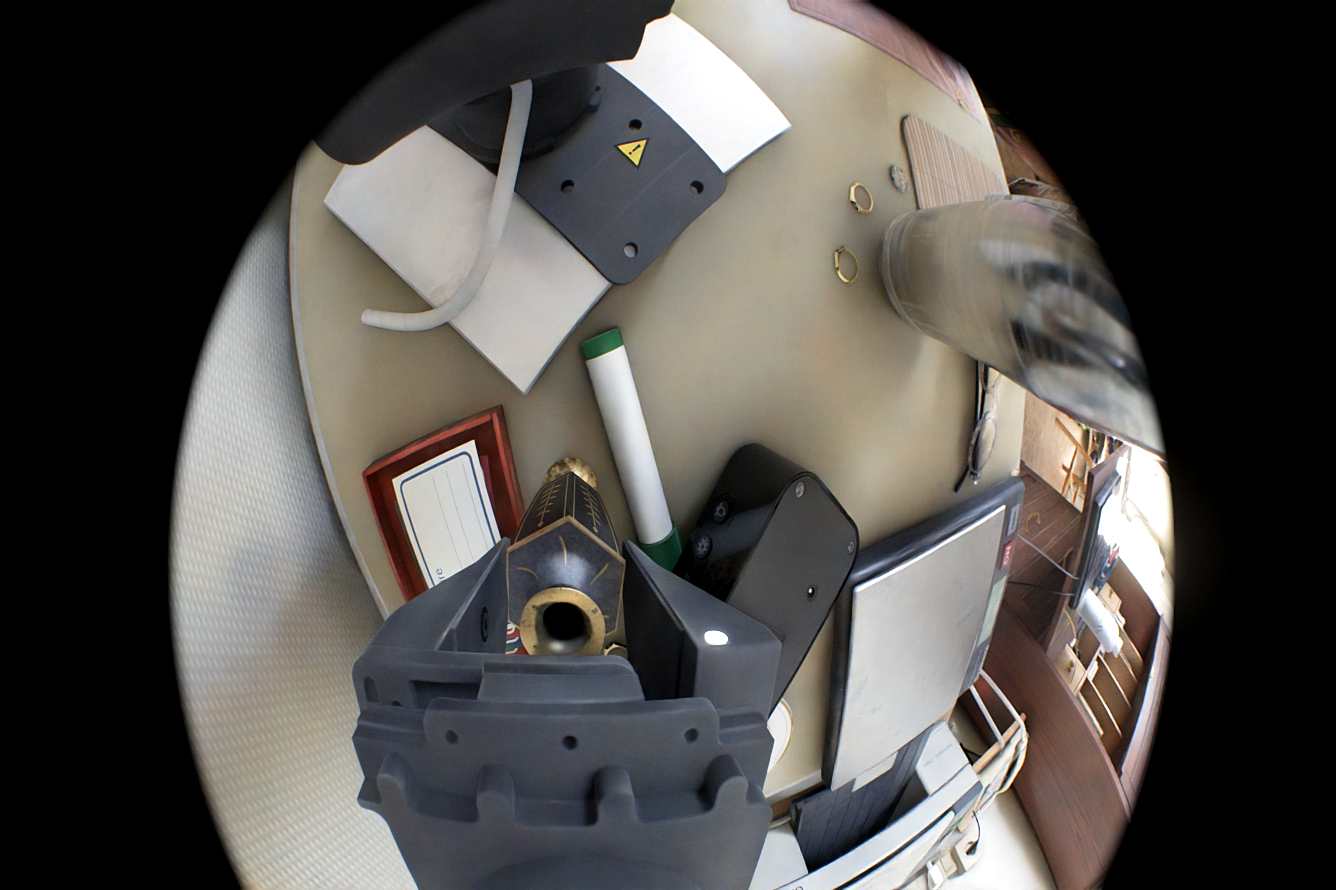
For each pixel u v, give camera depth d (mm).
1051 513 908
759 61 105
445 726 51
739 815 64
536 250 136
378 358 146
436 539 185
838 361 203
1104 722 431
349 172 73
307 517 160
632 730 60
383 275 126
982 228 67
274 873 56
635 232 134
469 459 173
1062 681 496
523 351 156
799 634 211
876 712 317
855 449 231
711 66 98
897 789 514
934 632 288
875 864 415
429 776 53
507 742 55
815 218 161
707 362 192
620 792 55
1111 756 358
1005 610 715
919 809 446
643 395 194
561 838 55
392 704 60
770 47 98
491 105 58
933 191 146
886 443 234
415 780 52
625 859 60
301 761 114
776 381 203
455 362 162
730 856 67
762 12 78
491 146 90
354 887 116
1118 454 379
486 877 54
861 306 188
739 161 130
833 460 232
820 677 322
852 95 114
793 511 178
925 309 136
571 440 196
